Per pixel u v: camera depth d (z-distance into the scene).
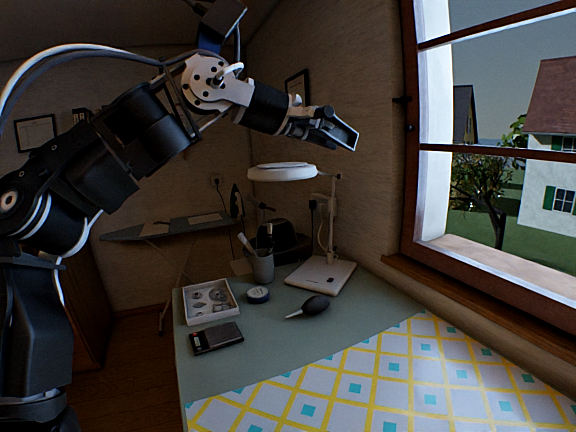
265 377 0.519
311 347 0.605
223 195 2.201
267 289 0.842
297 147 1.394
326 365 0.543
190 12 1.281
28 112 1.407
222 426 0.398
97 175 0.186
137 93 0.205
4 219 0.146
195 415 0.419
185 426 0.394
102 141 0.203
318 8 0.960
